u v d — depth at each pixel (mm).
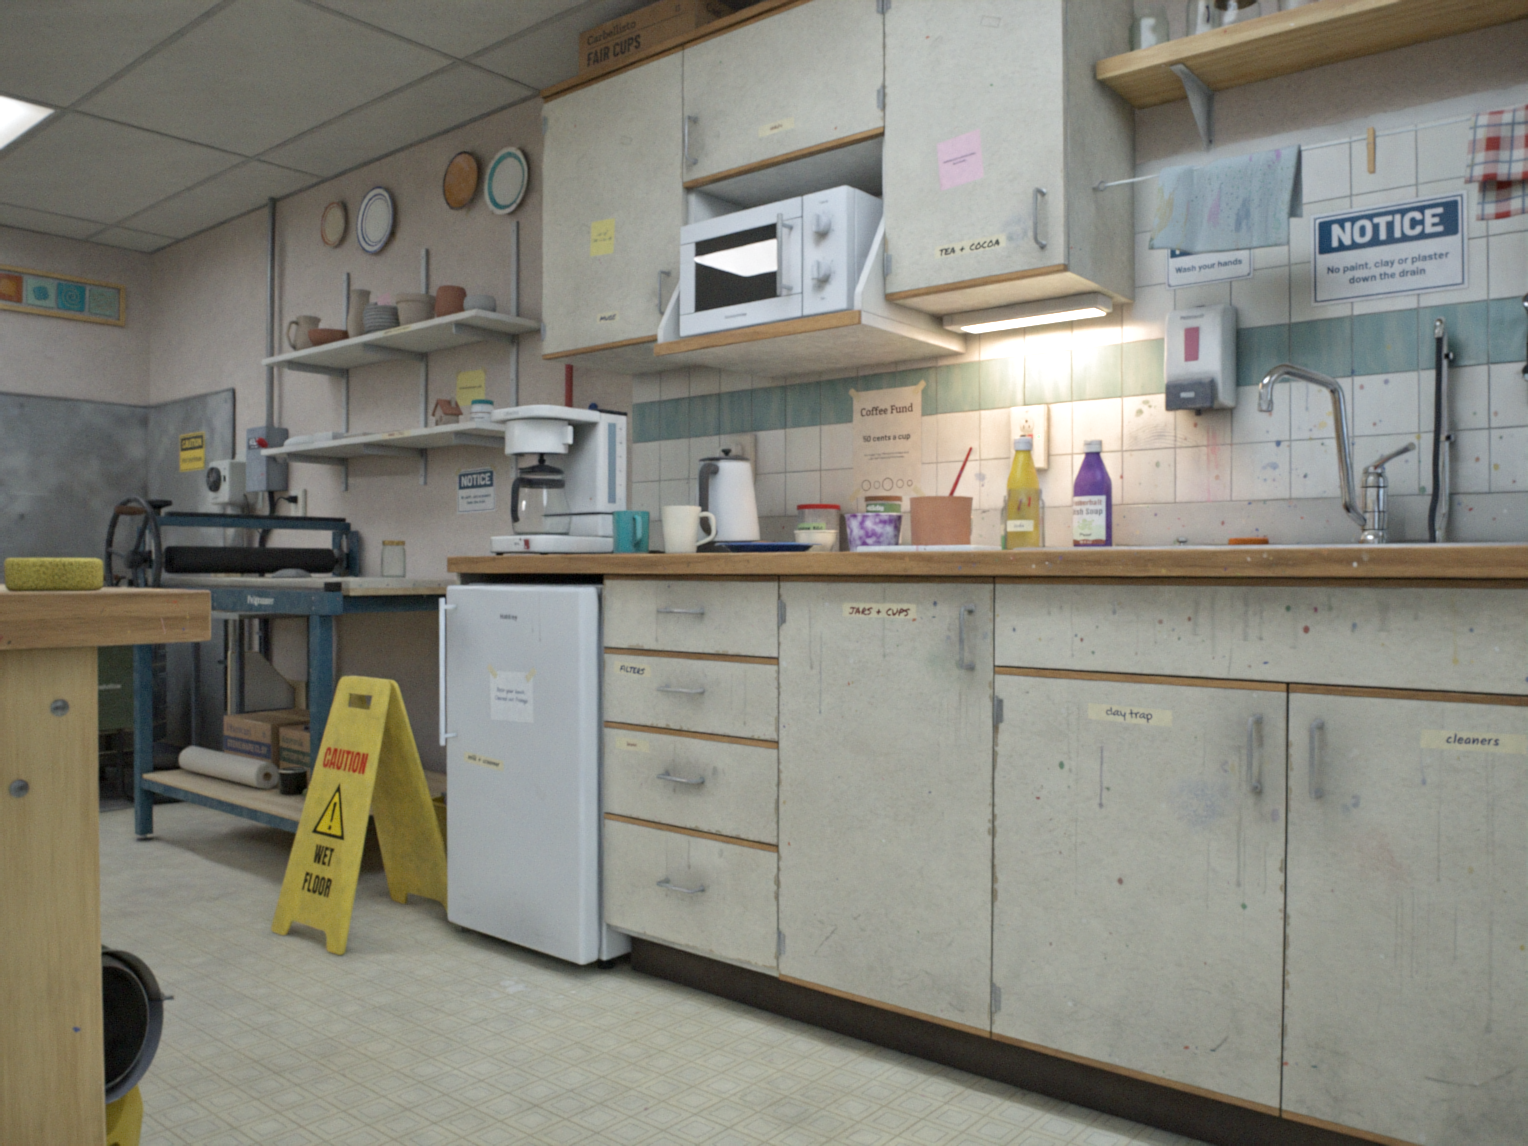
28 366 4906
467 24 3071
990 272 2204
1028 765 1871
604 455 2764
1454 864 1486
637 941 2554
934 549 2014
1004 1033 1897
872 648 2061
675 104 2724
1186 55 2089
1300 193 1981
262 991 2408
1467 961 1475
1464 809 1479
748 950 2244
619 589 2467
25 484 4886
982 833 1924
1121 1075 1856
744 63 2590
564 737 2502
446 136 3848
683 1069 2051
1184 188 2077
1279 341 2180
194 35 3117
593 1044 2158
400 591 3149
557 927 2520
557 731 2517
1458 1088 1480
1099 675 1795
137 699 3720
